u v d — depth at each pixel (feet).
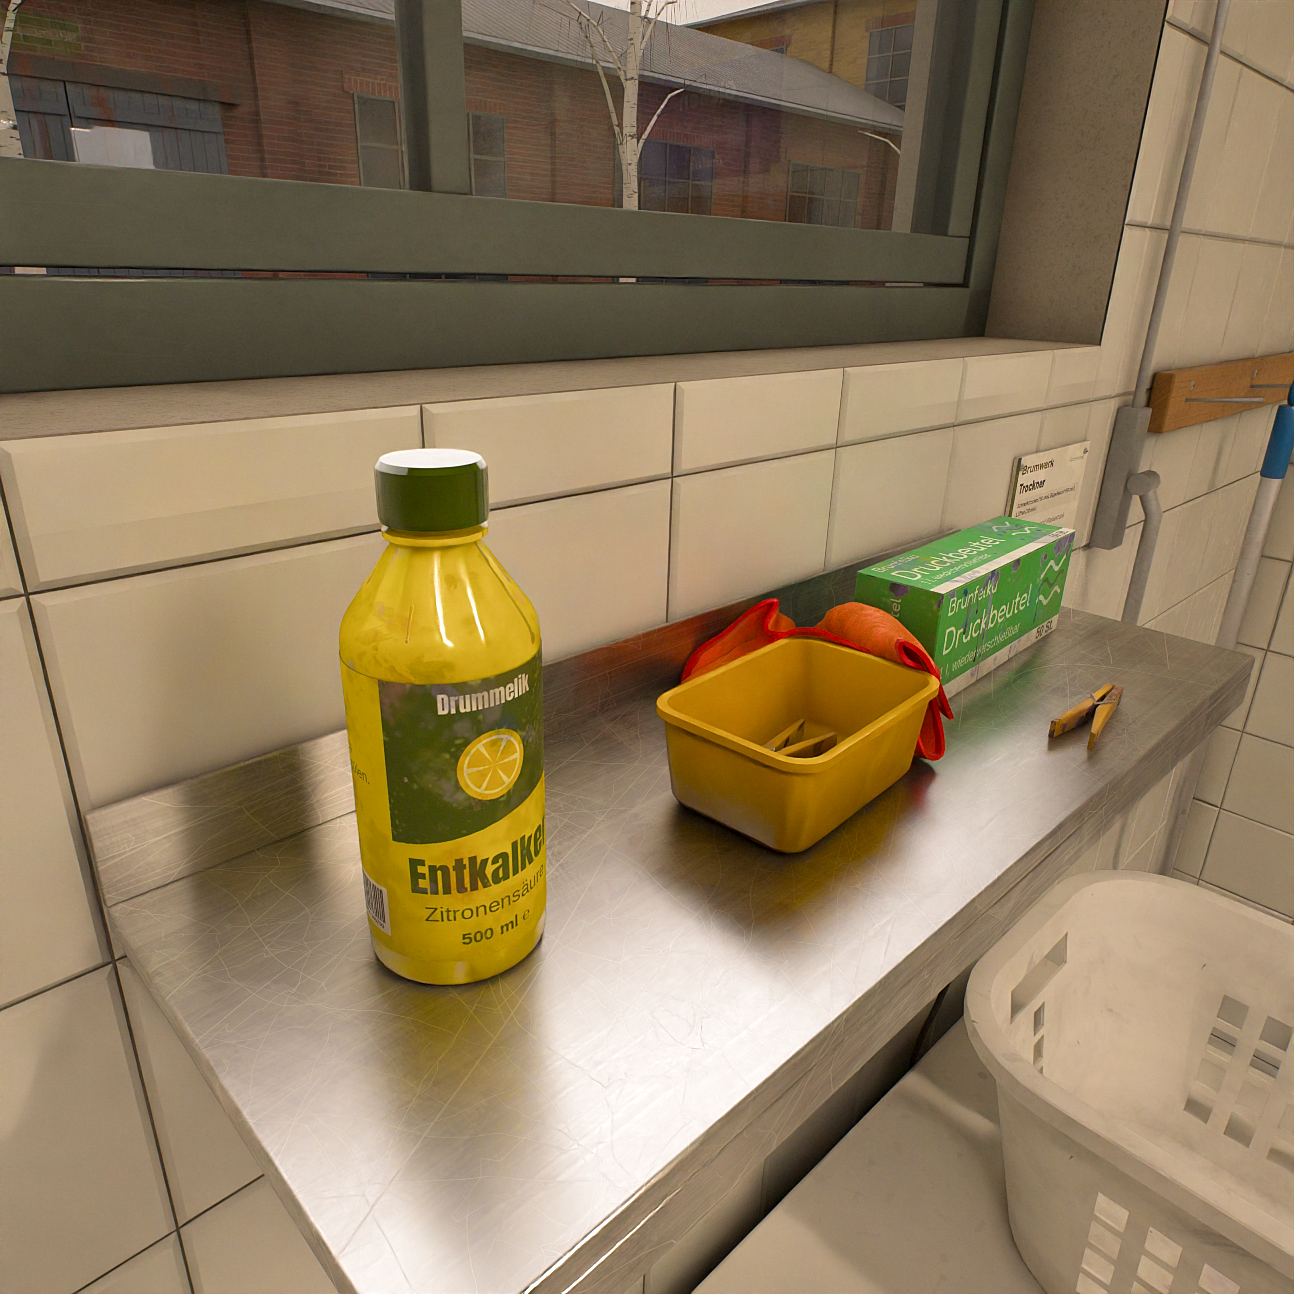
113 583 1.044
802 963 1.058
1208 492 3.949
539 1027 0.959
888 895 1.178
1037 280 2.829
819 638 1.555
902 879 1.210
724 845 1.272
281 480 1.137
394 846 0.945
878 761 1.325
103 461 0.996
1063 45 2.624
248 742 1.205
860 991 1.019
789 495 1.870
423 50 1.520
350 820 1.305
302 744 1.239
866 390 1.953
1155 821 5.004
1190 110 2.692
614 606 1.608
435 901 0.960
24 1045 1.115
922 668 1.443
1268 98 3.101
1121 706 1.720
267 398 1.255
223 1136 1.355
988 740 1.580
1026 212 2.804
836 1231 2.570
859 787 1.305
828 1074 0.998
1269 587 4.867
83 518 0.998
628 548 1.591
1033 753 1.541
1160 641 2.037
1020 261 2.851
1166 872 4.349
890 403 2.031
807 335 2.357
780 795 1.197
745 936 1.099
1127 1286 2.169
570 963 1.049
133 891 1.133
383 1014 0.970
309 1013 0.969
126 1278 1.307
